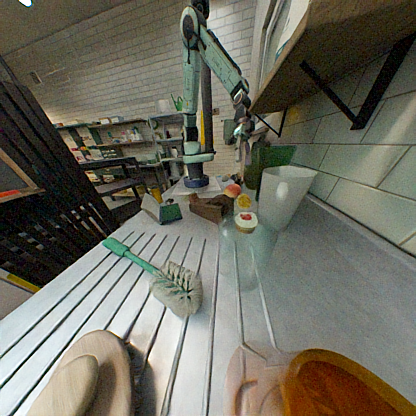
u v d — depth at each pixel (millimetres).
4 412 112
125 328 159
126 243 305
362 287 180
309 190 354
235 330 149
